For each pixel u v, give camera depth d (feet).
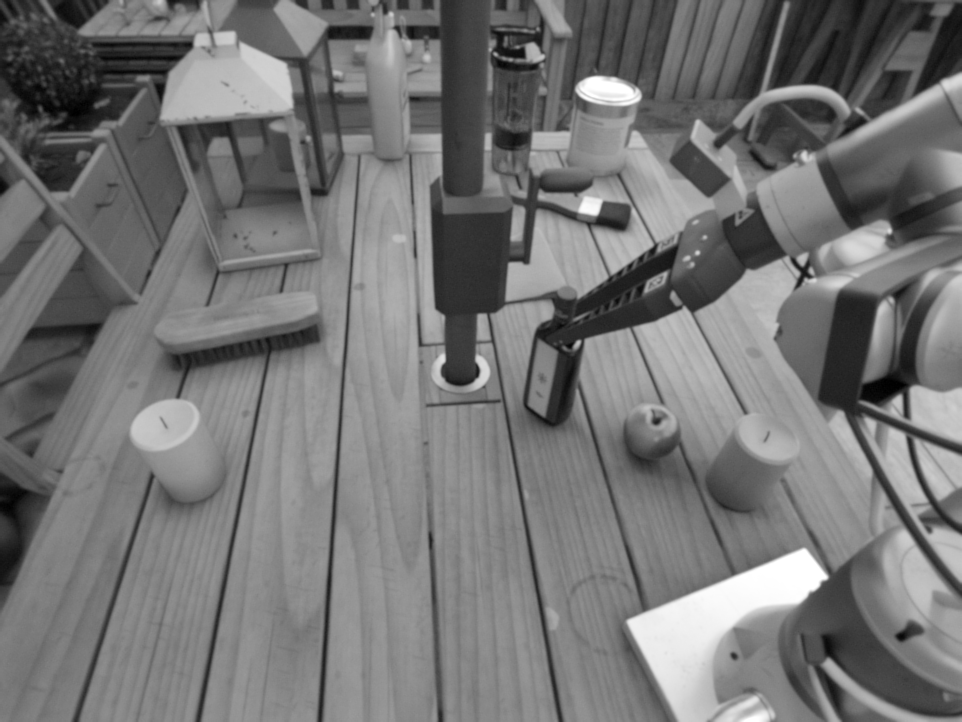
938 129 1.115
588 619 1.678
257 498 1.909
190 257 2.782
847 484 2.025
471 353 2.193
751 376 2.368
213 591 1.697
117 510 1.861
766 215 1.341
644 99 9.080
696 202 7.914
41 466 2.942
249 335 2.259
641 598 1.759
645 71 8.748
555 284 2.657
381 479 1.976
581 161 3.423
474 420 2.164
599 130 3.252
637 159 3.620
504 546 1.825
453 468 2.017
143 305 2.536
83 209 4.956
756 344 2.500
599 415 2.202
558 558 1.802
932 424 5.389
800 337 1.059
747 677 1.387
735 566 1.807
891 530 1.095
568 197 3.177
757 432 1.821
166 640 1.599
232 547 1.835
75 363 5.137
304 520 1.861
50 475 2.967
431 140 3.698
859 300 0.935
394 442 2.083
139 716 1.472
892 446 5.194
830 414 4.556
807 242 1.337
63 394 4.962
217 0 6.596
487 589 1.729
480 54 1.418
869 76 7.201
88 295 5.330
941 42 8.895
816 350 1.038
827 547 1.858
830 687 1.163
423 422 5.200
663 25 8.313
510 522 1.883
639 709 1.522
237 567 1.747
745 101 9.257
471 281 1.876
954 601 0.959
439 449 2.069
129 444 2.036
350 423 2.134
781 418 2.220
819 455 2.107
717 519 1.916
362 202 3.169
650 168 3.546
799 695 1.259
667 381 2.335
